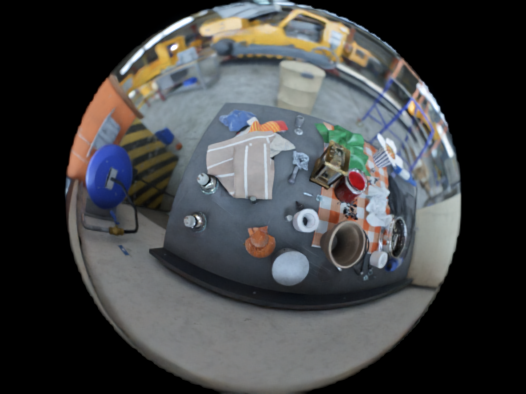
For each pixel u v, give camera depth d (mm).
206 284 232
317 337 128
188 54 778
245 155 336
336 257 262
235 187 323
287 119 421
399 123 1849
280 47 1487
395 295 190
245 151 341
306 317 218
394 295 195
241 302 262
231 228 332
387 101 2248
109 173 211
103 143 244
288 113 430
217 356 60
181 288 221
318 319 203
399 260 249
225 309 210
